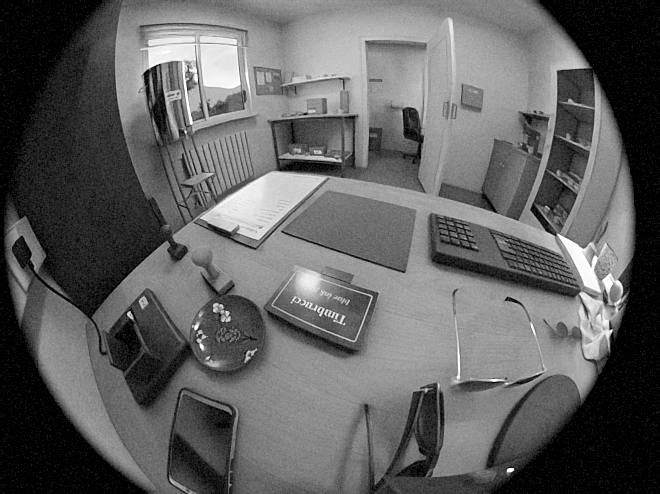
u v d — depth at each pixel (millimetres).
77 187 117
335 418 99
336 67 1930
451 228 264
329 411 106
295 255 273
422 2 688
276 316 183
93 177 151
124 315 140
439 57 1001
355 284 224
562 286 101
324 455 67
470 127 1597
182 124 900
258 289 224
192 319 181
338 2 1055
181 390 97
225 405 97
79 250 135
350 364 144
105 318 139
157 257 276
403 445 52
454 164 2014
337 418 99
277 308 184
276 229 329
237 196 452
